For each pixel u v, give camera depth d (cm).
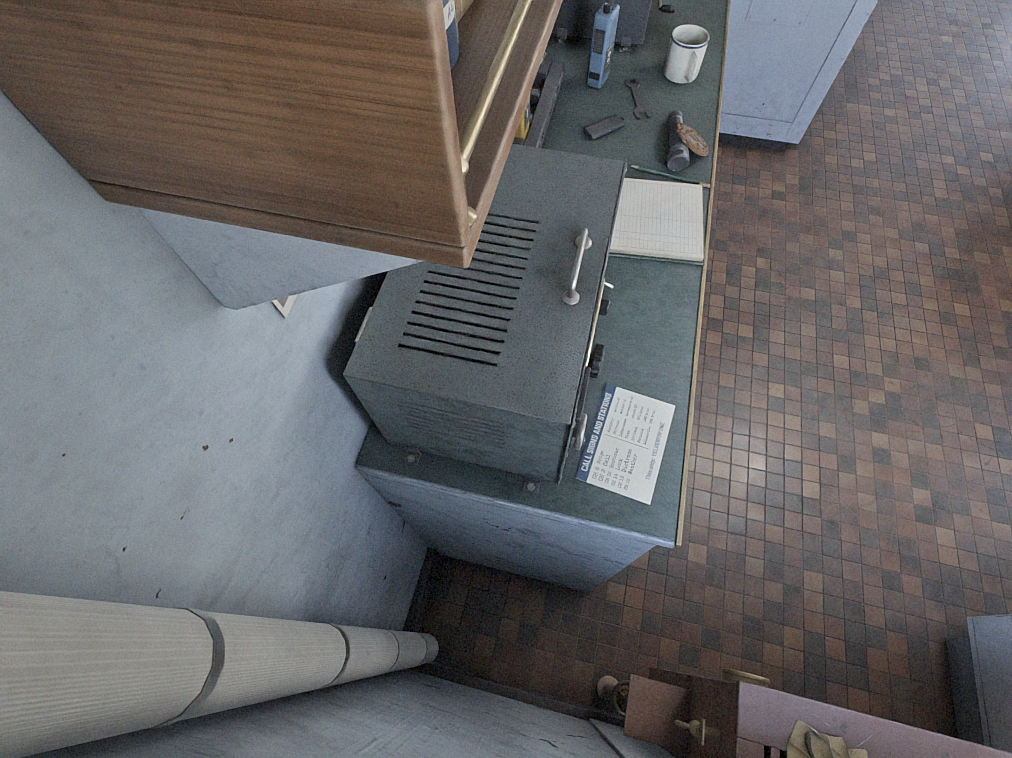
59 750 32.4
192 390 43.0
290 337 55.8
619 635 145.9
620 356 88.5
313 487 68.6
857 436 171.8
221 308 44.4
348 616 92.8
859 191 222.0
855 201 219.4
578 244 64.0
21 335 29.0
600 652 144.0
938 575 151.9
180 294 39.6
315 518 71.1
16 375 29.2
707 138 113.0
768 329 191.1
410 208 25.8
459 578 153.3
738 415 175.8
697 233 98.8
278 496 60.2
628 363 87.9
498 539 106.9
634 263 97.6
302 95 21.4
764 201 220.1
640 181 105.4
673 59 117.7
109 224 32.8
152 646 32.0
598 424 82.7
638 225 100.0
